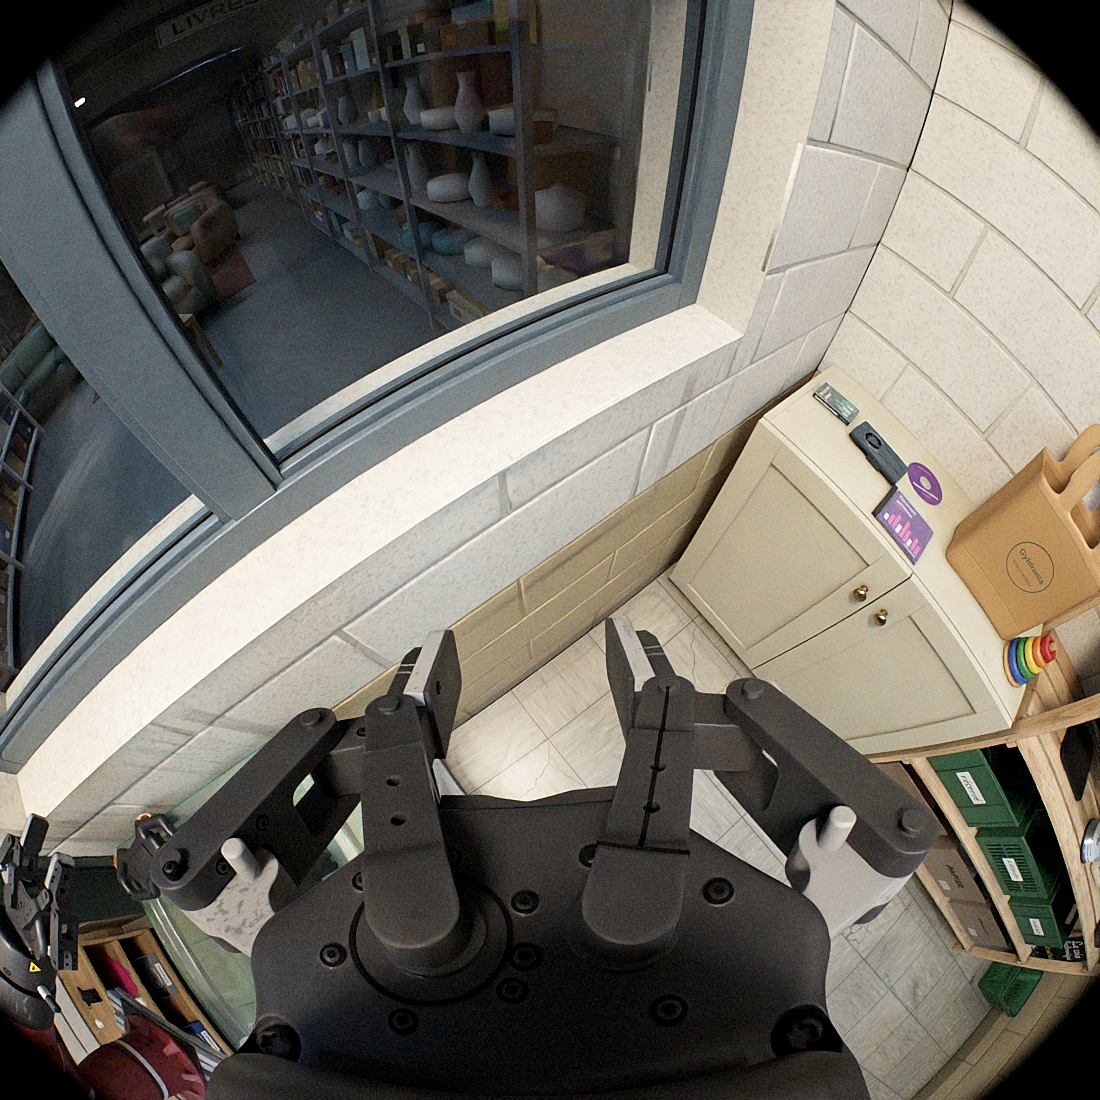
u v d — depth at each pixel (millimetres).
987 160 245
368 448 447
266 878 55
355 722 98
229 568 426
